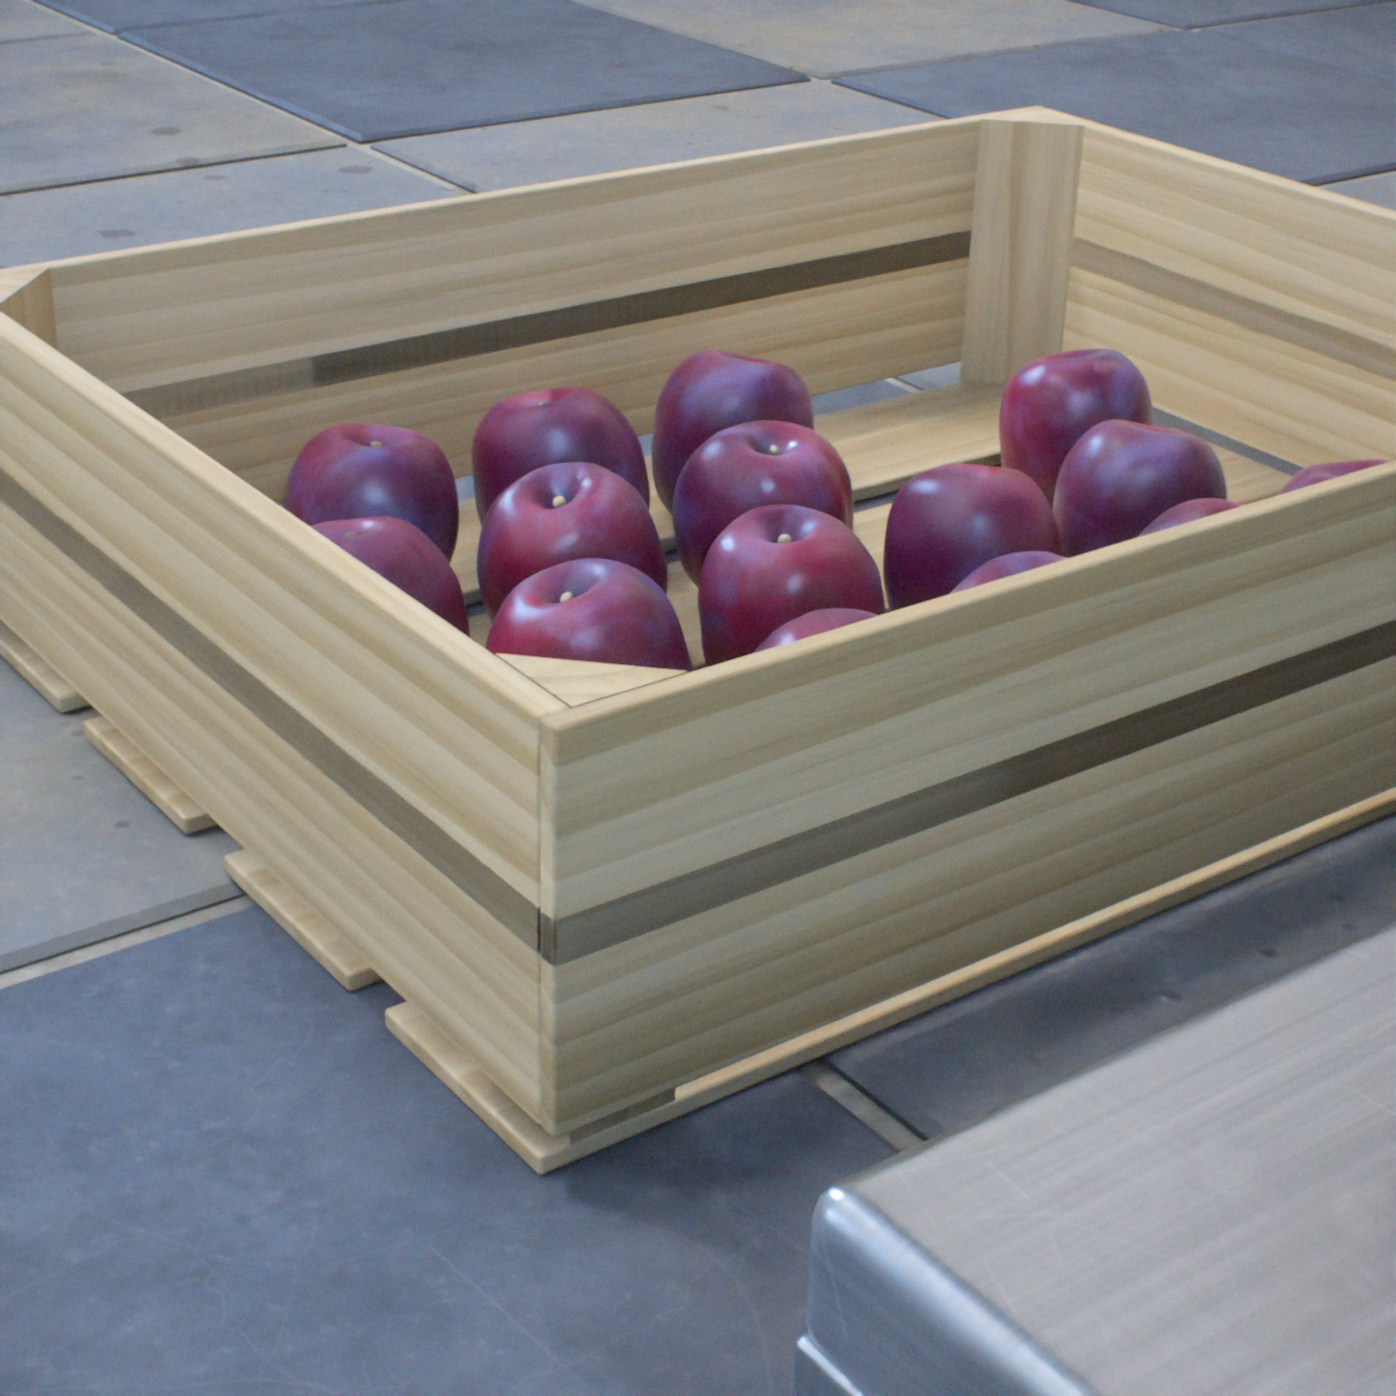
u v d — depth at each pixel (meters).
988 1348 0.304
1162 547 0.486
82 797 0.582
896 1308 0.318
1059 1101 0.348
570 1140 0.455
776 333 0.795
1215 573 0.500
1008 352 0.849
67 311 0.640
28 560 0.608
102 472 0.549
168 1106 0.471
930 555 0.619
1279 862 0.568
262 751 0.513
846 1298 0.327
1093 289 0.825
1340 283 0.737
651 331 0.763
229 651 0.514
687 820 0.434
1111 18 1.500
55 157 1.119
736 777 0.437
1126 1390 0.295
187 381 0.670
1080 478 0.658
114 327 0.650
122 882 0.547
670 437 0.700
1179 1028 0.367
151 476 0.525
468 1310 0.421
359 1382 0.404
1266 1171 0.335
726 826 0.440
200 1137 0.462
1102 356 0.710
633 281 0.751
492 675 0.422
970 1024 0.504
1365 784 0.568
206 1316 0.417
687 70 1.325
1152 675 0.501
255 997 0.506
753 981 0.462
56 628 0.603
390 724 0.458
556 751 0.408
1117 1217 0.325
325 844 0.498
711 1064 0.464
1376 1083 0.354
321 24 1.409
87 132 1.163
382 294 0.697
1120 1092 0.350
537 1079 0.445
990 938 0.502
